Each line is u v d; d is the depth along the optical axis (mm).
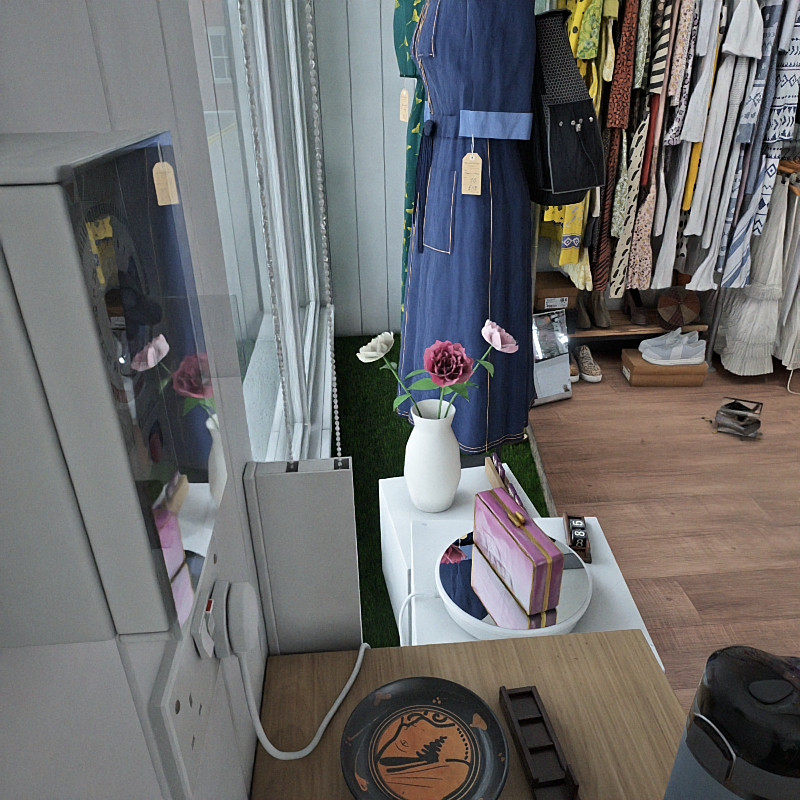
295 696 682
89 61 305
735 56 2391
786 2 2349
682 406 2913
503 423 1795
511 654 725
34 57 250
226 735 514
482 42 1375
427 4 1506
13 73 233
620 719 651
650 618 1813
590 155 1549
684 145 2523
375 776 562
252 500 650
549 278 3171
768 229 2816
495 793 536
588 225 2601
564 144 1539
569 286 3053
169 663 362
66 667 250
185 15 502
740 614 1819
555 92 1519
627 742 629
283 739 639
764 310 2898
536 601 953
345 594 720
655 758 614
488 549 1064
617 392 3049
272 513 662
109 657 292
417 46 1559
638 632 749
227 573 549
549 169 1607
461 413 1756
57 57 270
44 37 259
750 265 2963
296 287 1809
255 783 600
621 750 622
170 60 451
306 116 2701
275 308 576
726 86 2428
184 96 485
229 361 606
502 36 1375
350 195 3052
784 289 2895
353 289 3260
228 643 447
